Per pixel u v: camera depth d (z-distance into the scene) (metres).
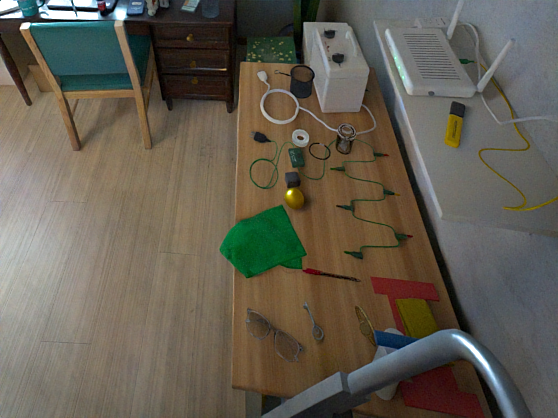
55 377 1.732
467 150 0.878
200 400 1.653
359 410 1.070
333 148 1.529
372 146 1.529
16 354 1.793
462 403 1.074
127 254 2.000
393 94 1.658
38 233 2.103
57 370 1.745
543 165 0.854
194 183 2.219
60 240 2.070
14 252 2.054
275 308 1.200
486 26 1.038
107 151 2.393
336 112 1.640
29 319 1.865
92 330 1.816
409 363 0.639
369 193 1.409
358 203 1.387
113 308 1.860
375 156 1.496
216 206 2.127
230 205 2.126
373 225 1.339
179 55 2.247
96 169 2.318
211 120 2.497
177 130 2.461
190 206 2.135
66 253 2.027
